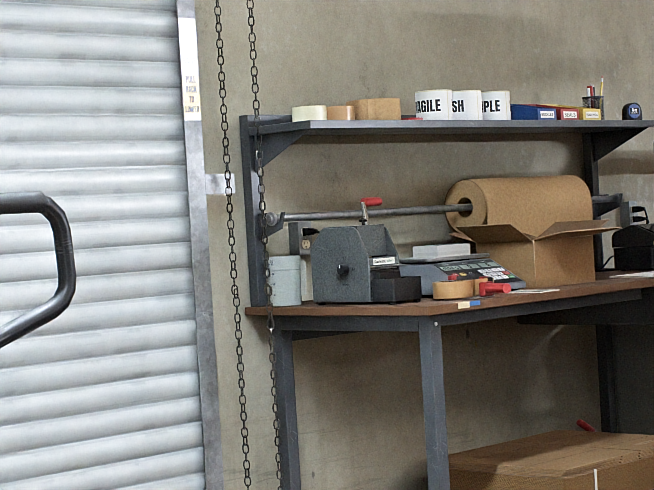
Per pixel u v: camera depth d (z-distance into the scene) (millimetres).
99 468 4484
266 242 4647
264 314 4864
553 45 6078
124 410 4550
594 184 6133
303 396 5111
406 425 5443
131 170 4591
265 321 5007
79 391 4440
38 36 4380
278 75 5078
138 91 4618
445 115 5202
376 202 4878
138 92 4617
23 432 4305
